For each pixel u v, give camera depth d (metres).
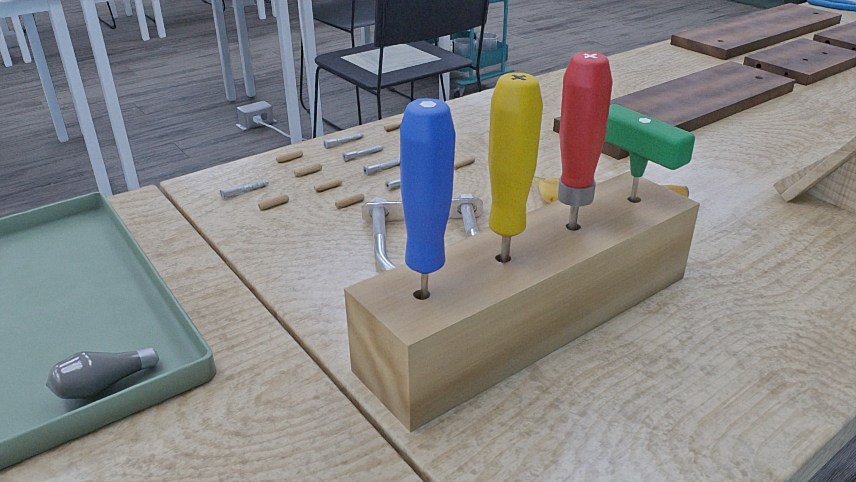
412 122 0.368
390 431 0.439
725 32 1.132
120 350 0.498
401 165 0.386
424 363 0.416
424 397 0.431
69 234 0.632
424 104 0.372
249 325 0.527
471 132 0.830
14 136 2.964
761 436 0.433
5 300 0.548
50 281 0.570
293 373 0.483
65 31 2.152
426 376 0.423
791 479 0.413
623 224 0.514
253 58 3.838
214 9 3.064
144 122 3.082
